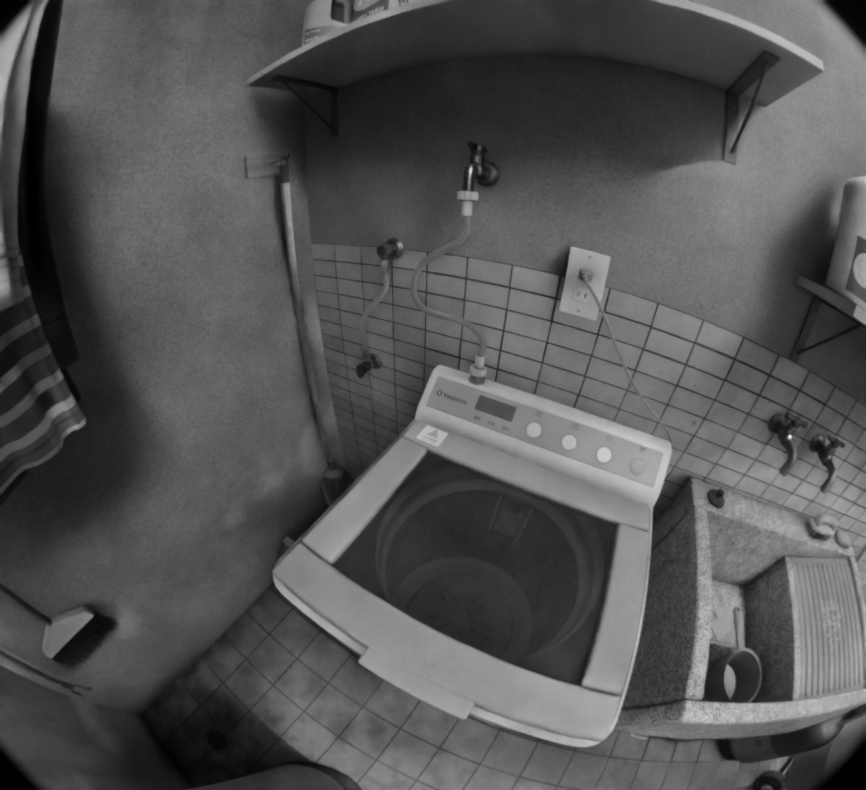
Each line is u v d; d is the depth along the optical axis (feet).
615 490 1.700
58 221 0.751
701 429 1.689
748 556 1.460
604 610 1.061
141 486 1.773
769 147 0.631
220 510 2.600
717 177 0.952
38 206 0.350
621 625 0.980
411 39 1.004
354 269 2.594
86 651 1.004
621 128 1.116
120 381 1.500
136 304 1.471
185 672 2.135
